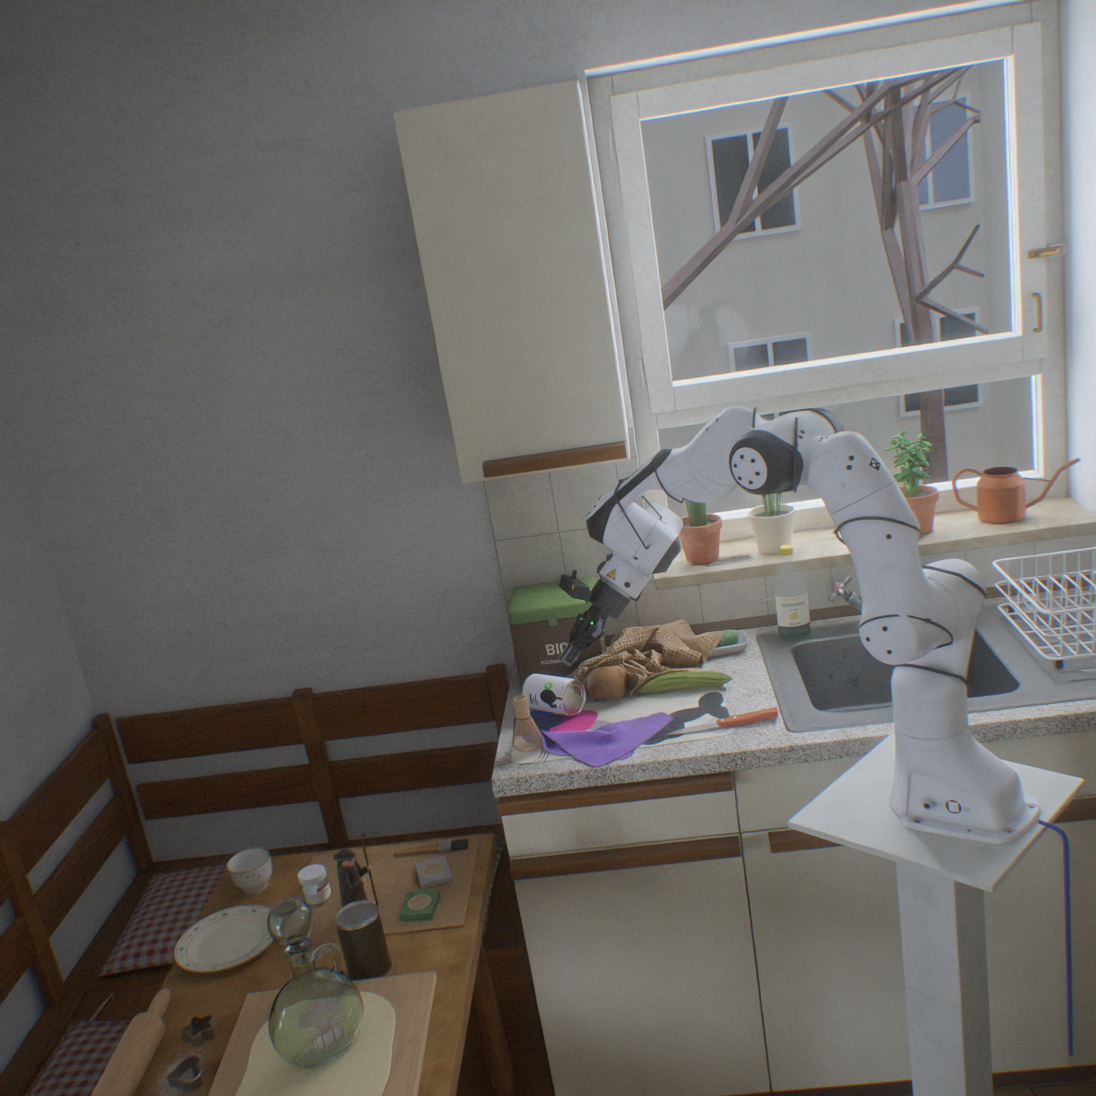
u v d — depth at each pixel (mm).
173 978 2006
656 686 2379
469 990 1859
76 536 2689
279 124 2374
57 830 2523
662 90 2478
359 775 2805
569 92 2018
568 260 2109
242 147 2392
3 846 2312
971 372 2653
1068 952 1763
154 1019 1831
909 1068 2337
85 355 2551
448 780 2796
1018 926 2217
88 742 2705
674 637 2511
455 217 2096
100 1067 2155
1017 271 2570
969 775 1737
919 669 1757
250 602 2718
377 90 2343
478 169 2067
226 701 2805
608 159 2549
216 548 2680
